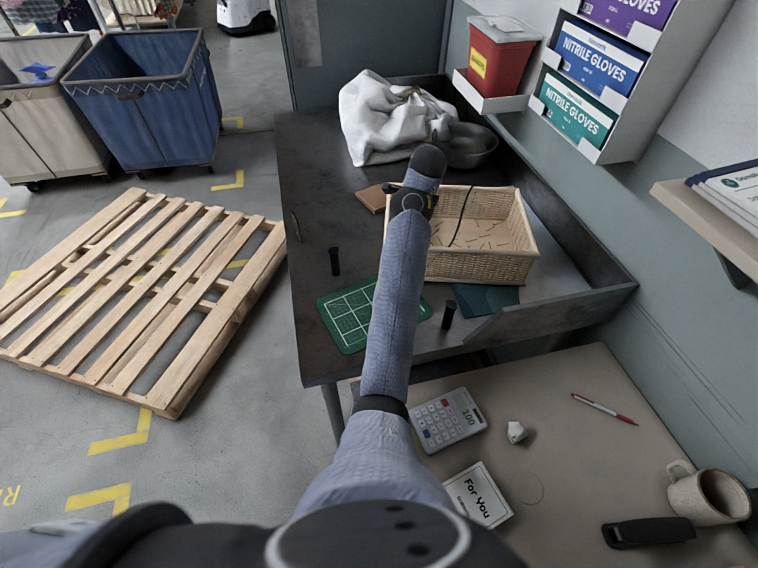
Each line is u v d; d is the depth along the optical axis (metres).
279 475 1.412
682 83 0.639
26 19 2.780
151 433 1.507
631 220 0.797
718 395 0.680
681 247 0.699
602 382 0.863
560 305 0.782
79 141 2.283
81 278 2.043
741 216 0.432
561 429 0.791
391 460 0.279
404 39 1.522
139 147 2.372
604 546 0.658
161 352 1.750
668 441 0.778
